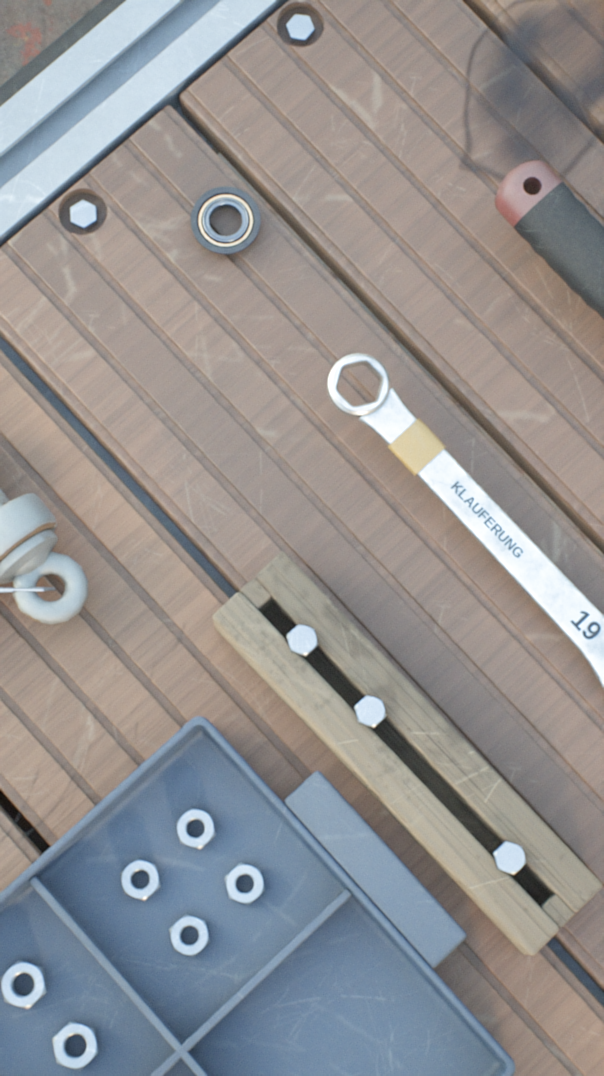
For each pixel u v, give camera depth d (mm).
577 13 1061
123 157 1045
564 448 1018
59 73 1052
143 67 1066
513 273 1035
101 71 1057
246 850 975
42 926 968
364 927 969
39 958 965
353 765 953
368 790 981
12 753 987
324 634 964
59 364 1024
